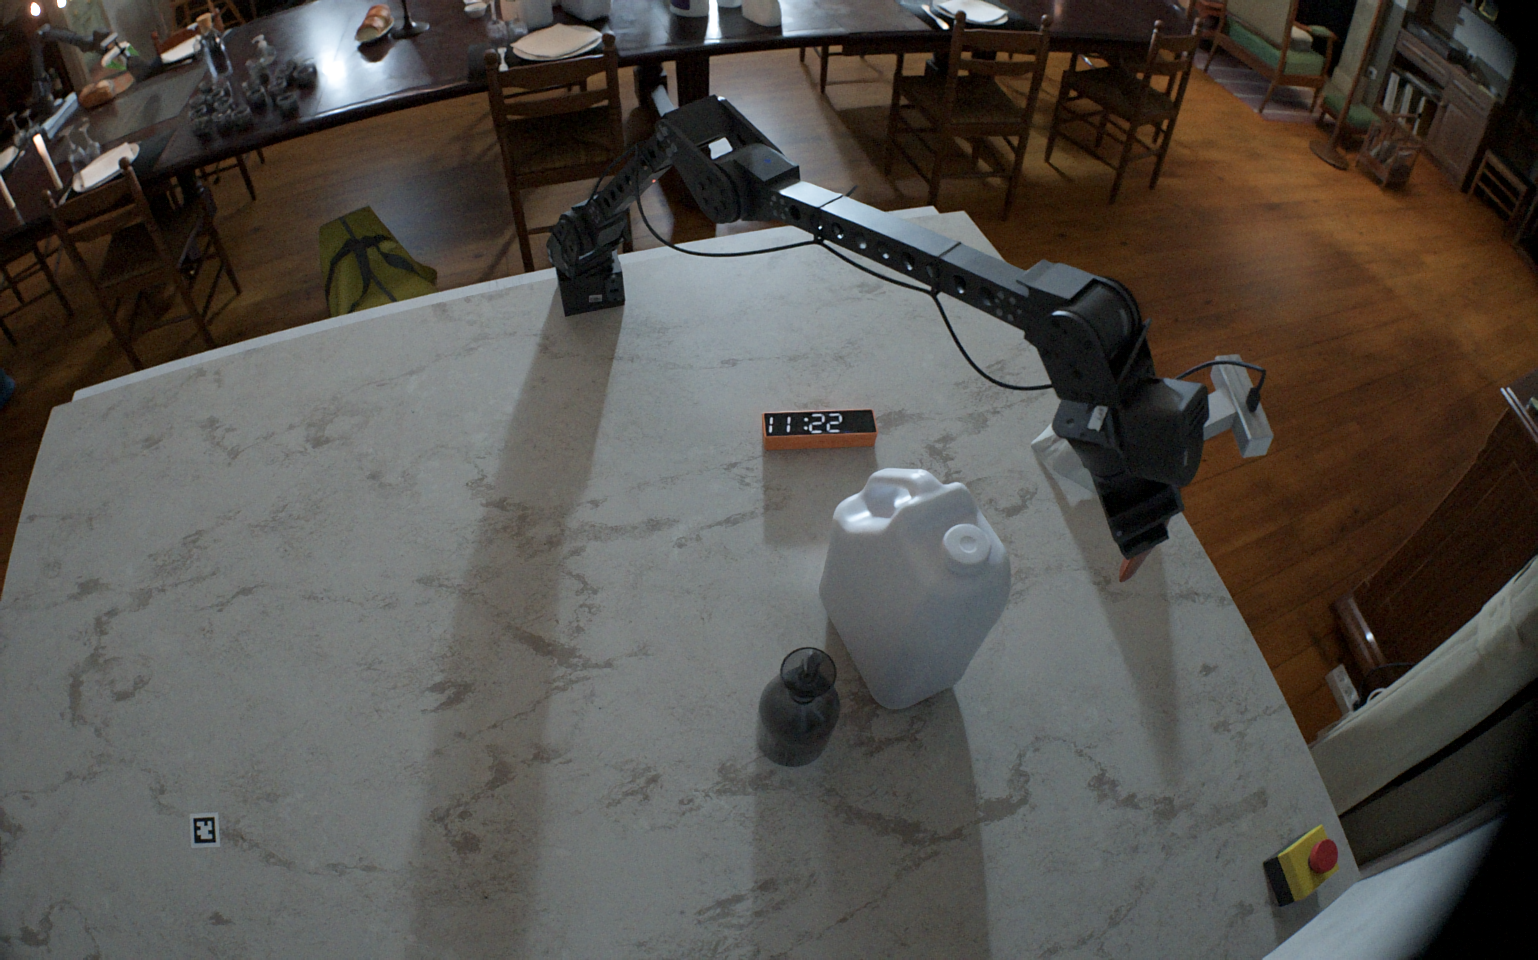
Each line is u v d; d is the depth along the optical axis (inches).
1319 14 179.71
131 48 96.48
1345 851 24.58
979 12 96.66
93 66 205.82
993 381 27.03
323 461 42.35
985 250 52.86
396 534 39.18
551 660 34.72
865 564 29.18
